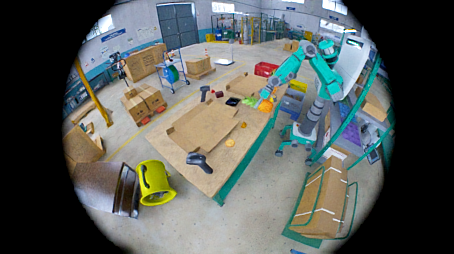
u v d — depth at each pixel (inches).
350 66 23.74
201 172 26.82
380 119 23.47
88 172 35.19
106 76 174.69
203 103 45.73
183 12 255.31
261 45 288.40
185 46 325.87
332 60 27.08
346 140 38.87
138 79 153.70
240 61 175.47
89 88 68.43
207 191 23.65
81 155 44.71
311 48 23.55
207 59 133.81
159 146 32.17
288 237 32.52
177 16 249.95
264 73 94.85
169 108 96.26
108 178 35.33
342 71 28.55
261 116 39.42
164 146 32.17
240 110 41.91
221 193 44.30
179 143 32.00
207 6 287.56
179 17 255.47
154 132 36.09
